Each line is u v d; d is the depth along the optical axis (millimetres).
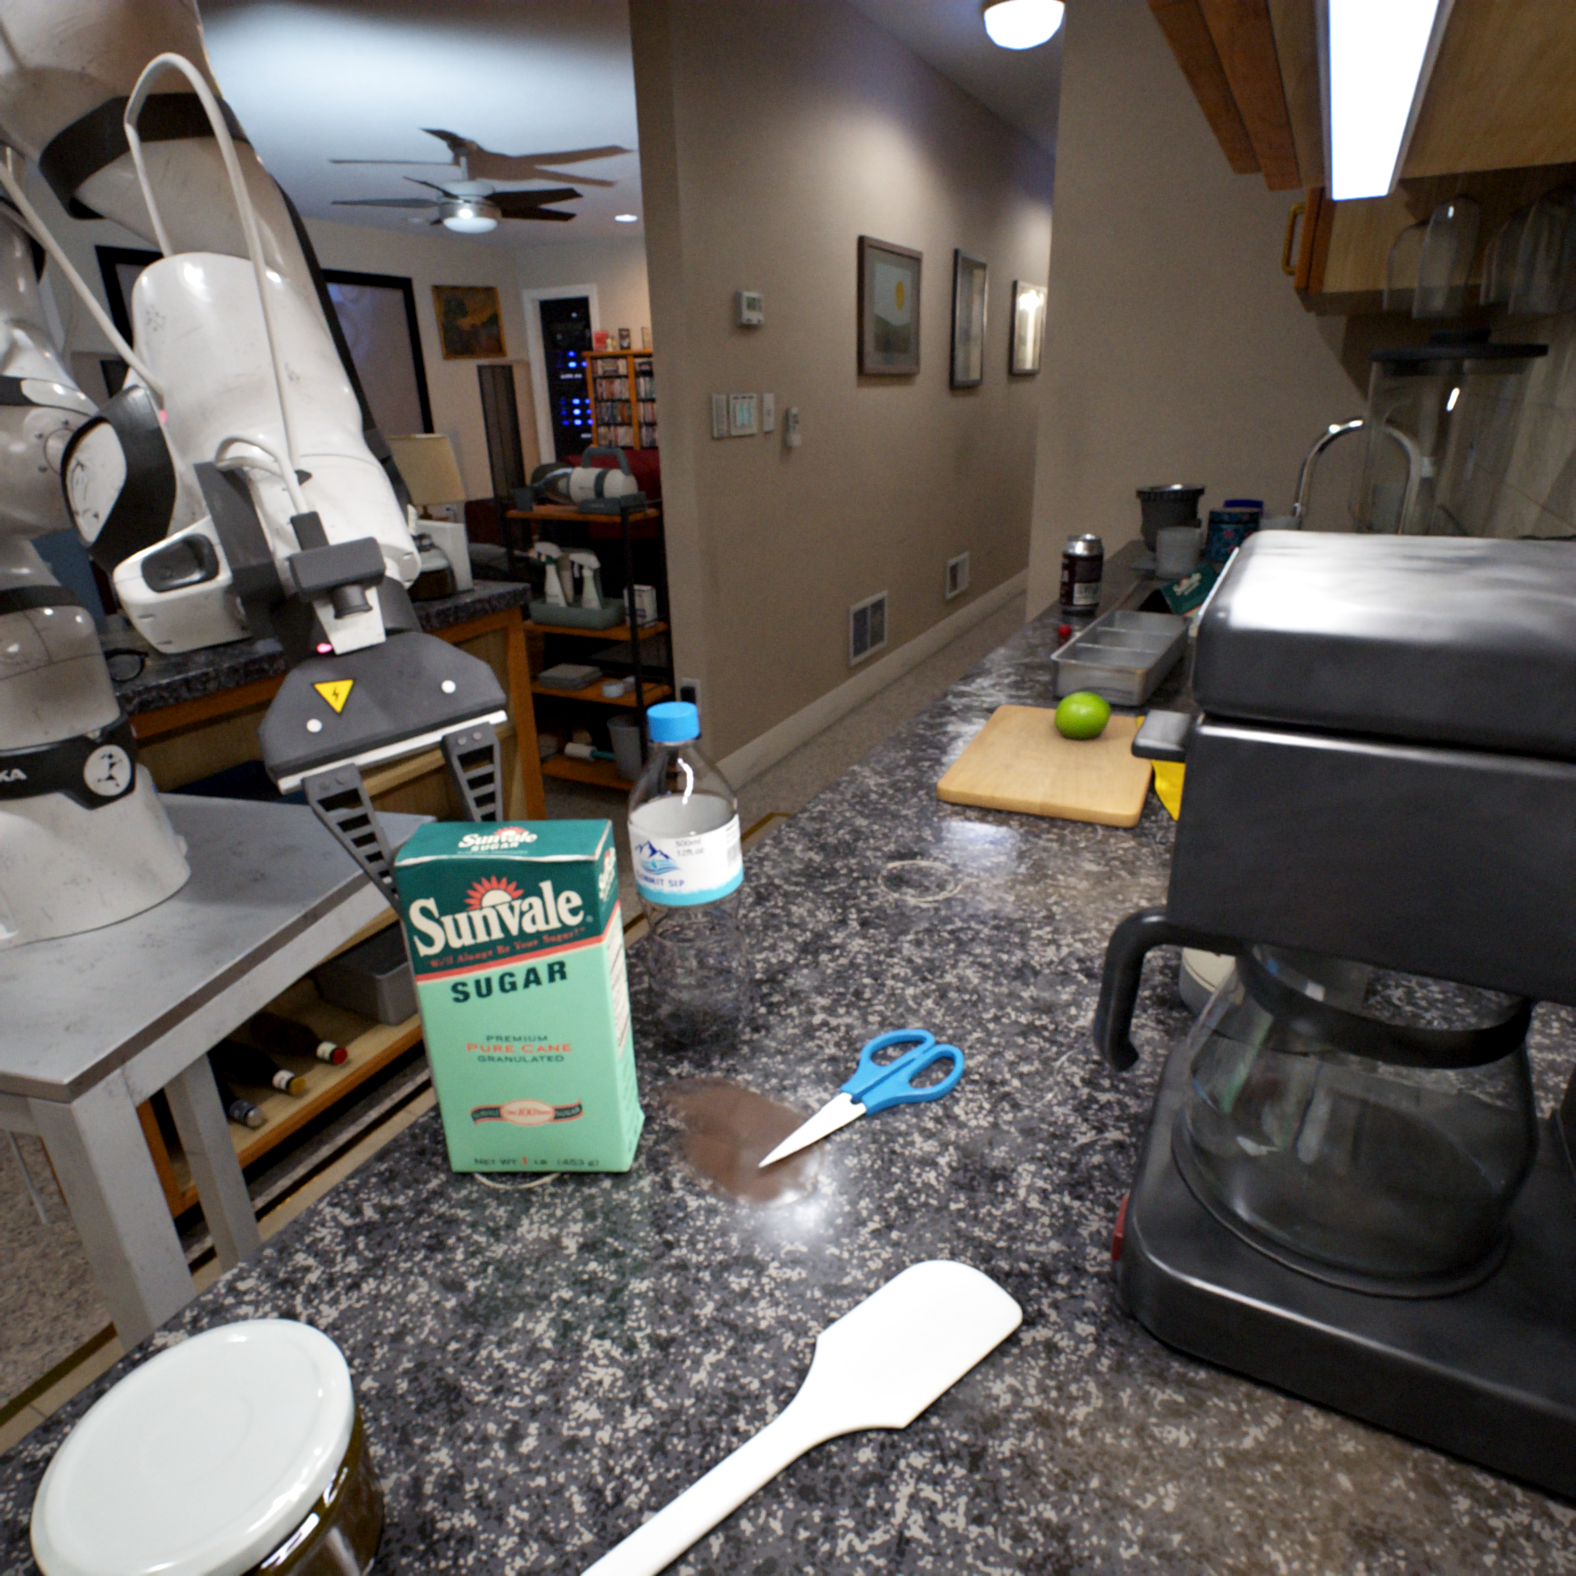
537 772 2147
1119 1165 487
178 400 462
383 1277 435
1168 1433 362
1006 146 4889
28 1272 1562
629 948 687
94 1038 604
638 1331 407
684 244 2675
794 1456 354
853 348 3698
